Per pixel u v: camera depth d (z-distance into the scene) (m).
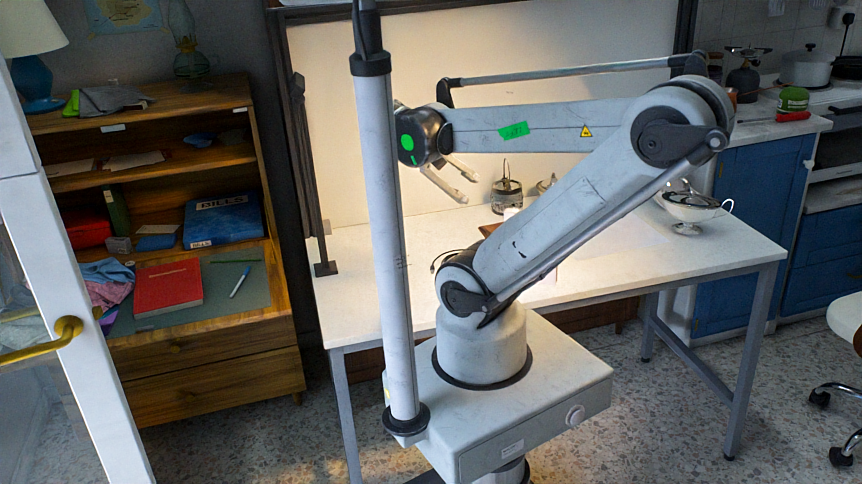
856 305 1.950
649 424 2.228
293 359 2.258
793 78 2.422
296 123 1.775
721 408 2.273
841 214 2.386
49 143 2.091
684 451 2.117
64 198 2.177
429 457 1.222
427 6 1.721
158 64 2.099
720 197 2.194
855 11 2.739
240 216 2.133
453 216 2.007
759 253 1.712
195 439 2.294
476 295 1.163
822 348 2.517
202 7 2.062
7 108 0.946
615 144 0.914
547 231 1.037
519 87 1.926
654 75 2.014
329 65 1.767
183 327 1.661
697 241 1.786
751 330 1.848
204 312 1.714
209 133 2.093
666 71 2.018
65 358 1.134
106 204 2.171
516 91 1.929
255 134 1.906
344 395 1.586
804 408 2.250
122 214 2.099
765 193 2.251
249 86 2.004
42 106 1.864
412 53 1.806
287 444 2.247
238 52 2.150
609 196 0.941
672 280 1.661
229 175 2.297
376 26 0.869
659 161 0.837
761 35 2.664
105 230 2.066
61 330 1.103
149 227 2.170
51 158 2.042
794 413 2.232
